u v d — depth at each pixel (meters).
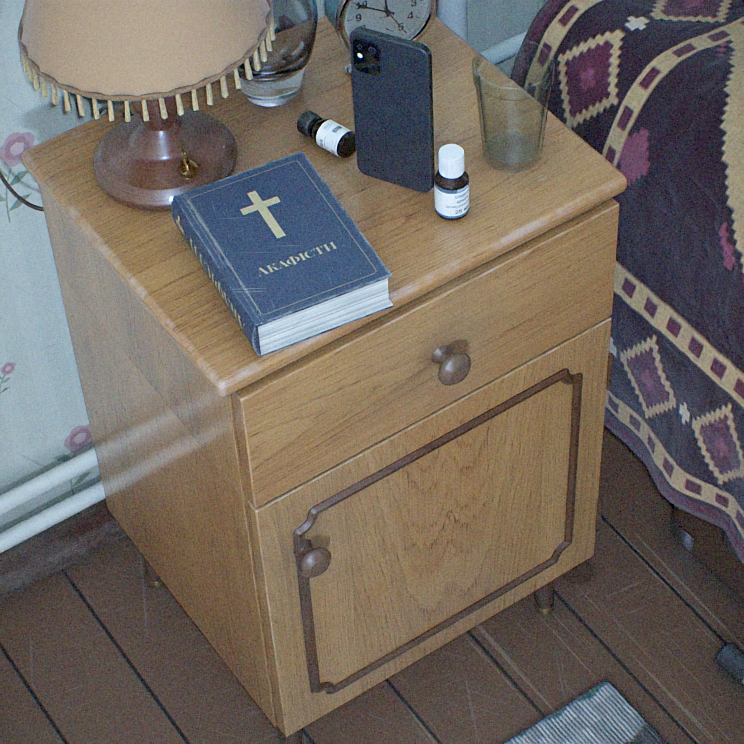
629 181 1.933
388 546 1.908
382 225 1.742
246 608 1.914
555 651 2.240
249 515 1.767
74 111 1.949
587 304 1.851
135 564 2.349
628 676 2.211
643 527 2.357
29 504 2.276
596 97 1.950
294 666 1.944
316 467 1.758
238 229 1.691
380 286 1.653
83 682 2.235
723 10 1.969
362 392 1.729
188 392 1.751
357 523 1.851
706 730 2.157
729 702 2.180
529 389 1.879
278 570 1.823
